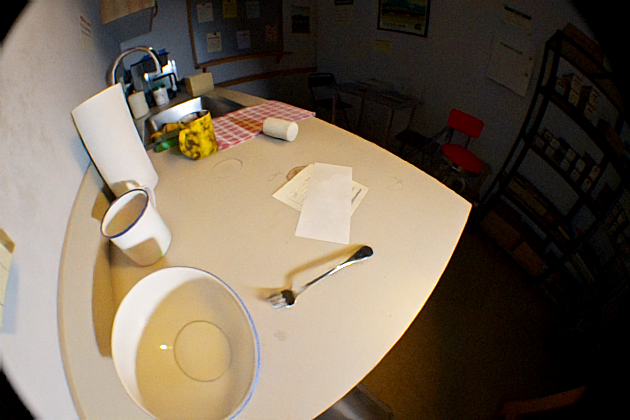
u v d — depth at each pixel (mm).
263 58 1805
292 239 261
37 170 87
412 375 678
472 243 1245
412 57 1332
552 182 704
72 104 189
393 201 310
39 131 86
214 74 1597
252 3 1245
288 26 1673
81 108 146
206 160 402
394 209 297
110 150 223
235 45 1504
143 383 86
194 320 169
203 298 172
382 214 290
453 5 678
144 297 143
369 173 363
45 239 87
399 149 2049
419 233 263
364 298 202
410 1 926
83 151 241
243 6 1226
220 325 168
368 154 412
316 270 229
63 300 77
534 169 848
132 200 223
